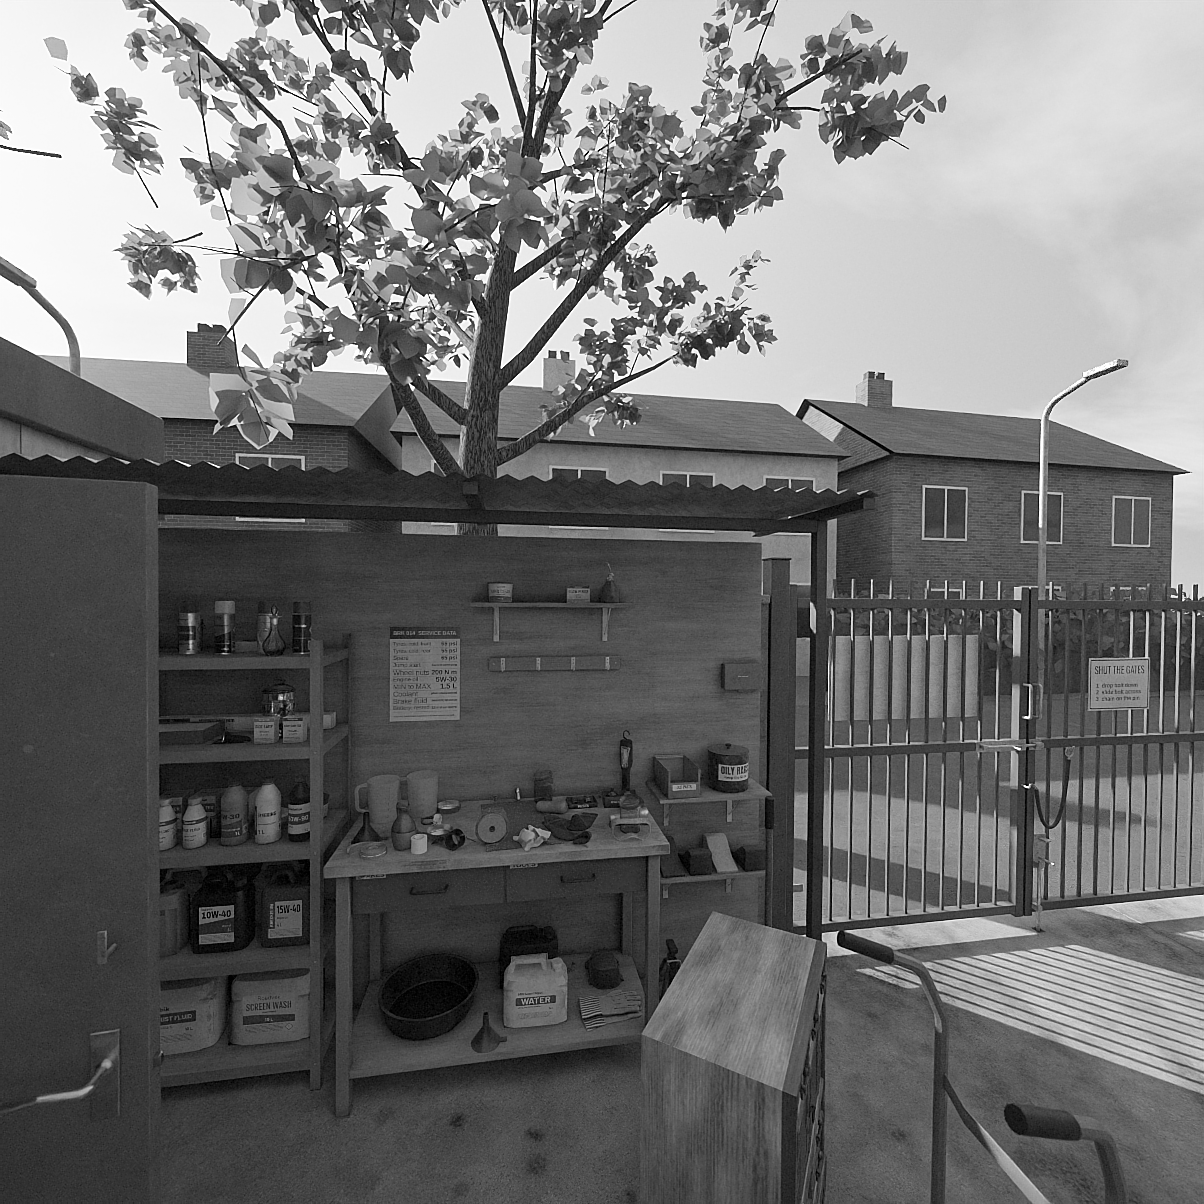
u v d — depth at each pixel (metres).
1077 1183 1.743
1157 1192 1.719
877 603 2.926
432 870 1.951
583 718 2.599
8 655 0.905
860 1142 1.870
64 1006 0.933
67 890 0.932
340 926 1.932
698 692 2.691
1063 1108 2.000
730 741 2.722
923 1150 1.844
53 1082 0.931
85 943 0.940
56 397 1.801
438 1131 1.897
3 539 0.901
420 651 2.470
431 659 2.478
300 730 2.095
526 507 2.401
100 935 0.914
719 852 2.573
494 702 2.530
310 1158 1.803
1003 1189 1.724
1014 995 2.571
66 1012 0.934
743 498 2.009
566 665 2.564
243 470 1.619
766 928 1.788
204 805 2.202
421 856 1.976
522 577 2.542
